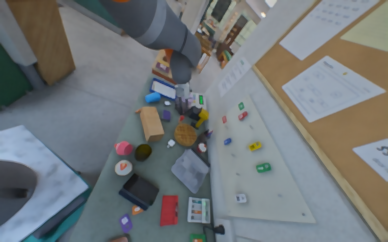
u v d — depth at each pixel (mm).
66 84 1435
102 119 1432
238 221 491
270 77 559
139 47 2810
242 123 626
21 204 338
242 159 555
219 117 863
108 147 1300
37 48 1067
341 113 317
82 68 1675
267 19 723
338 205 282
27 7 903
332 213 286
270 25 683
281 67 523
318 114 359
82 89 1506
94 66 1805
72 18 2137
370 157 257
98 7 2299
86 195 501
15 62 1021
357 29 340
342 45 359
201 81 3637
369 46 310
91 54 1906
